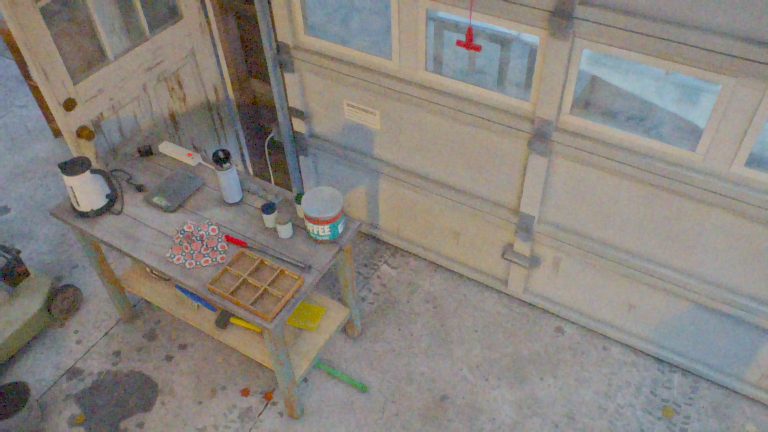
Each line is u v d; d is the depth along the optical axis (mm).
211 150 3665
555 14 2179
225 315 2928
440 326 3223
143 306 3372
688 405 2887
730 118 2147
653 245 2666
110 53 2859
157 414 2946
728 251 2491
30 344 3233
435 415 2896
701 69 2087
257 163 3898
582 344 3124
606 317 3104
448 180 3066
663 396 2922
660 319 2922
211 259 2525
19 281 3163
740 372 2872
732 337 2763
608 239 2776
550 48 2290
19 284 3173
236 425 2895
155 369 3109
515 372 3031
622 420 2849
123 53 2928
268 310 2343
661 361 3045
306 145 3411
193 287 2436
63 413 2965
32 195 3992
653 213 2561
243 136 3769
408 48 2675
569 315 3182
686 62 2103
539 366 3049
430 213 3295
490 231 3142
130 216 2710
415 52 2670
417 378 3027
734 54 1972
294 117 3316
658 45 2078
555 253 3002
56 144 4332
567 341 3138
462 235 3274
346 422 2887
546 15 2215
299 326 2927
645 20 2051
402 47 2689
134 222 2685
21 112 4597
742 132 2156
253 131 3750
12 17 2425
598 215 2717
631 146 2417
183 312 3015
